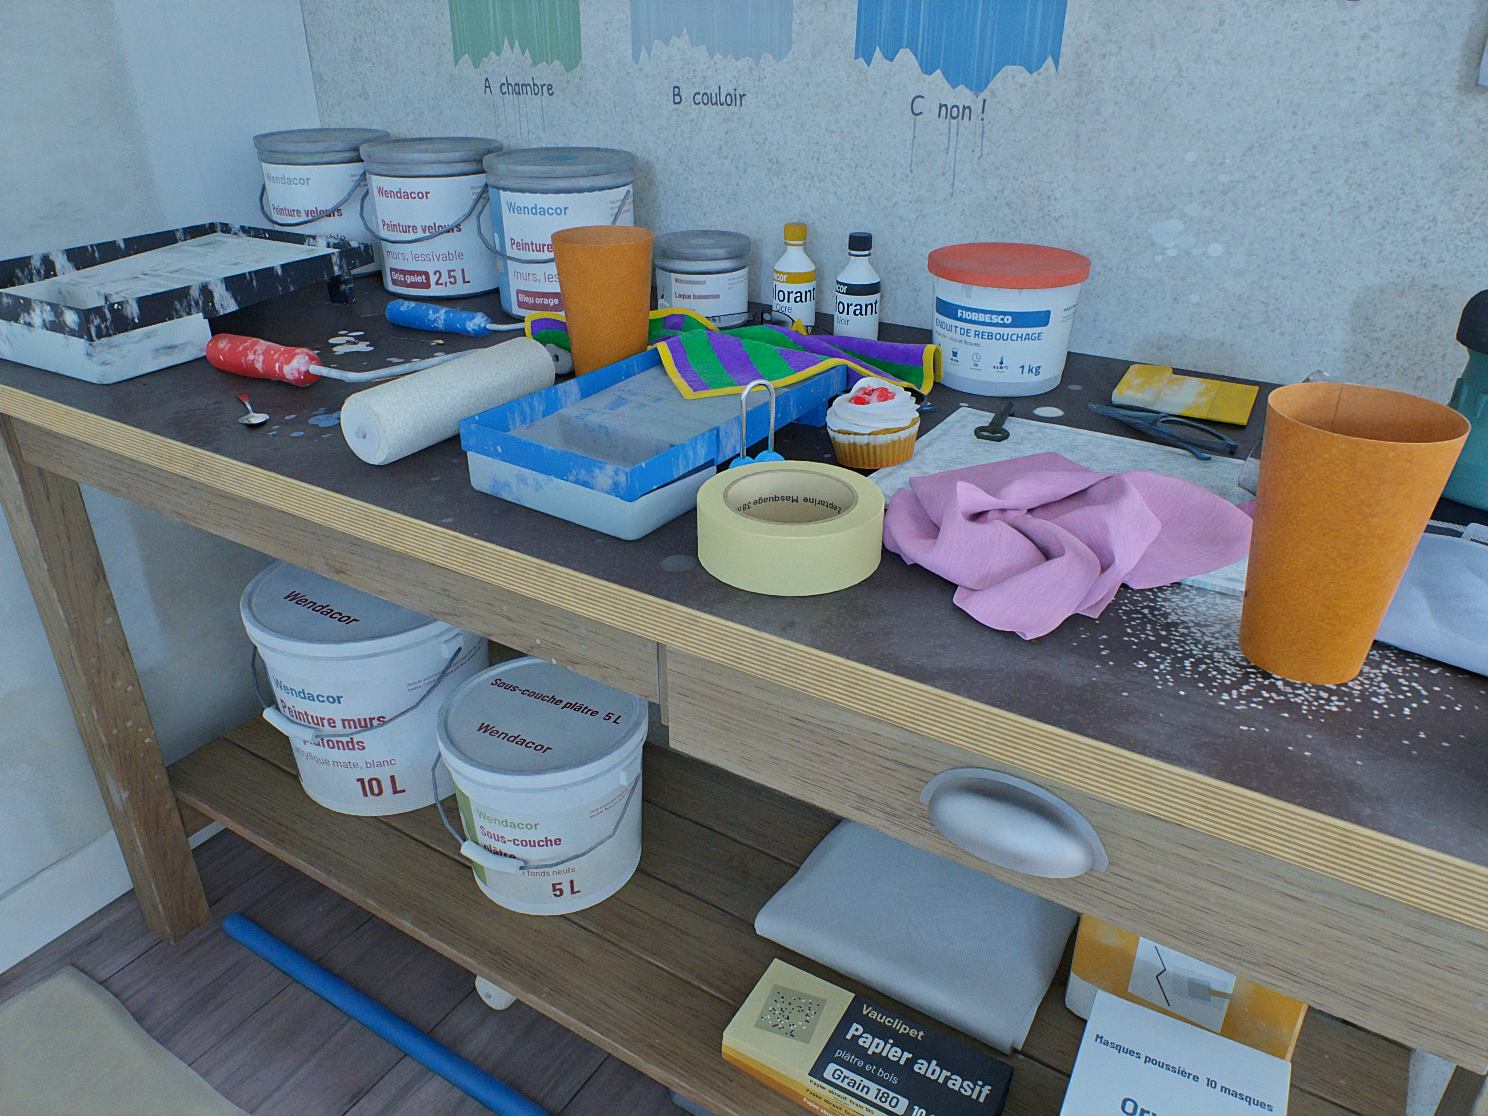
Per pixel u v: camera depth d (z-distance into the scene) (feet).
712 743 2.239
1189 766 1.562
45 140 3.908
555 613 2.440
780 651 1.884
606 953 3.682
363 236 4.238
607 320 2.835
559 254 2.789
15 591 4.205
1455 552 2.112
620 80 3.911
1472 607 1.930
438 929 3.779
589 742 3.650
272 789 4.448
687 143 3.864
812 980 3.385
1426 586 2.000
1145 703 1.702
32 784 4.451
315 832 4.219
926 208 3.485
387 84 4.526
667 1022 3.434
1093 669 1.788
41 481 3.697
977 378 2.992
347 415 2.525
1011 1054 3.328
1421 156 2.737
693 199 3.942
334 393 3.041
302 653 3.879
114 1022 4.276
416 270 3.922
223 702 5.141
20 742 4.367
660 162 3.956
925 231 3.517
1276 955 1.717
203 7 4.265
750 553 1.982
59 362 3.162
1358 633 1.693
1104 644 1.857
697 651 1.995
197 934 4.687
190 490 3.106
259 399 2.997
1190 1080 2.733
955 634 1.887
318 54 4.672
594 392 2.703
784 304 3.482
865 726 1.994
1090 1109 2.662
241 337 3.142
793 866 4.069
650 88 3.858
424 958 4.568
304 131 4.392
